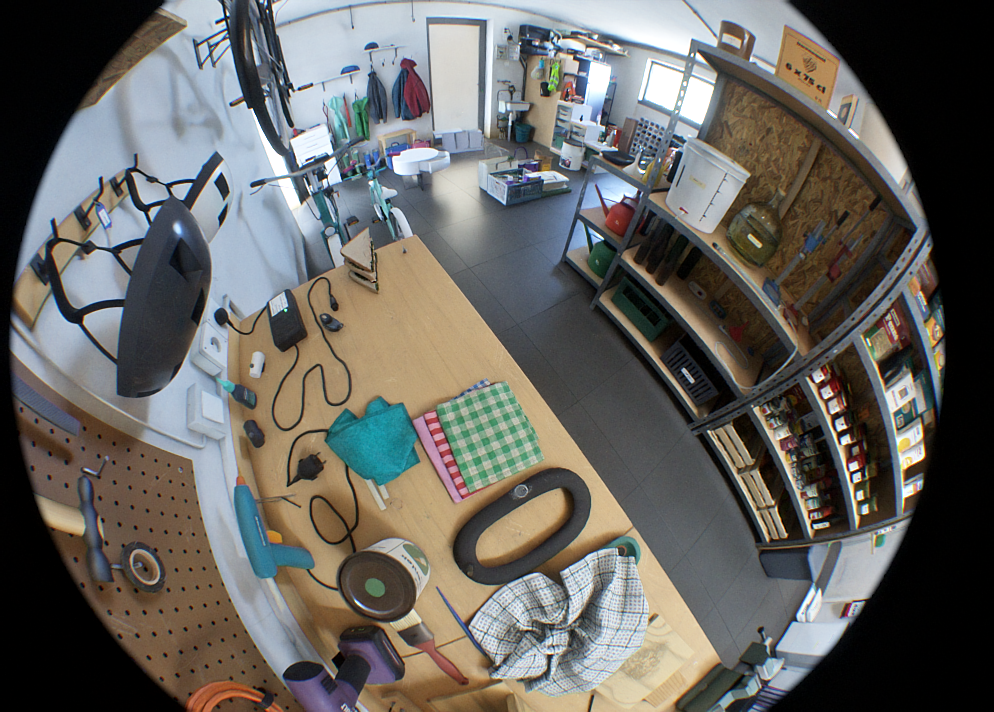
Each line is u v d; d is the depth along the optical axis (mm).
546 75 2566
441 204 2440
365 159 2871
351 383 490
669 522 1013
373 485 390
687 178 759
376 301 601
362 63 1857
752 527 858
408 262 671
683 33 846
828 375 452
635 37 1752
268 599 203
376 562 242
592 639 193
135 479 102
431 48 2137
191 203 215
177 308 151
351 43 1527
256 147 1102
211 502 238
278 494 366
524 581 303
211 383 385
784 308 651
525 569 313
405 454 411
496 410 454
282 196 1703
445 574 322
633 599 235
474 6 1552
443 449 417
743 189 745
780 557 524
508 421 445
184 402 279
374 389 488
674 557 894
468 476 394
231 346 493
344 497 380
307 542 327
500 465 410
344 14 1092
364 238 588
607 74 2715
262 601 192
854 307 322
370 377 501
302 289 629
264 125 374
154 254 108
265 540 234
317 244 2158
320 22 1045
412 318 575
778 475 862
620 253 1297
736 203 827
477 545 350
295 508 357
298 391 479
